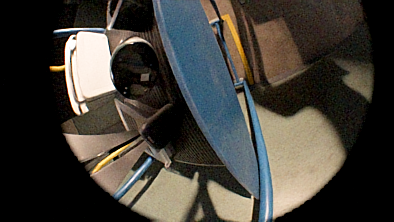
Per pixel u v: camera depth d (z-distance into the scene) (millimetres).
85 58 86
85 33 88
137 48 91
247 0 720
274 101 469
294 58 701
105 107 848
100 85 114
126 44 82
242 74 843
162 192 106
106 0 945
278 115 354
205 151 146
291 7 622
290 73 660
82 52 78
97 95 98
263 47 763
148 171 202
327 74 334
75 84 56
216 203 77
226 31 814
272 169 139
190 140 148
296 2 592
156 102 149
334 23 449
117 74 81
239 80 736
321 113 192
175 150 170
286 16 657
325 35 542
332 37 503
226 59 854
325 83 297
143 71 109
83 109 60
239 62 832
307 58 660
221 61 88
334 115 128
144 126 77
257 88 724
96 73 112
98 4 799
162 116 105
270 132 290
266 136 282
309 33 613
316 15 540
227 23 800
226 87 69
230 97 71
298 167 91
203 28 65
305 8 572
